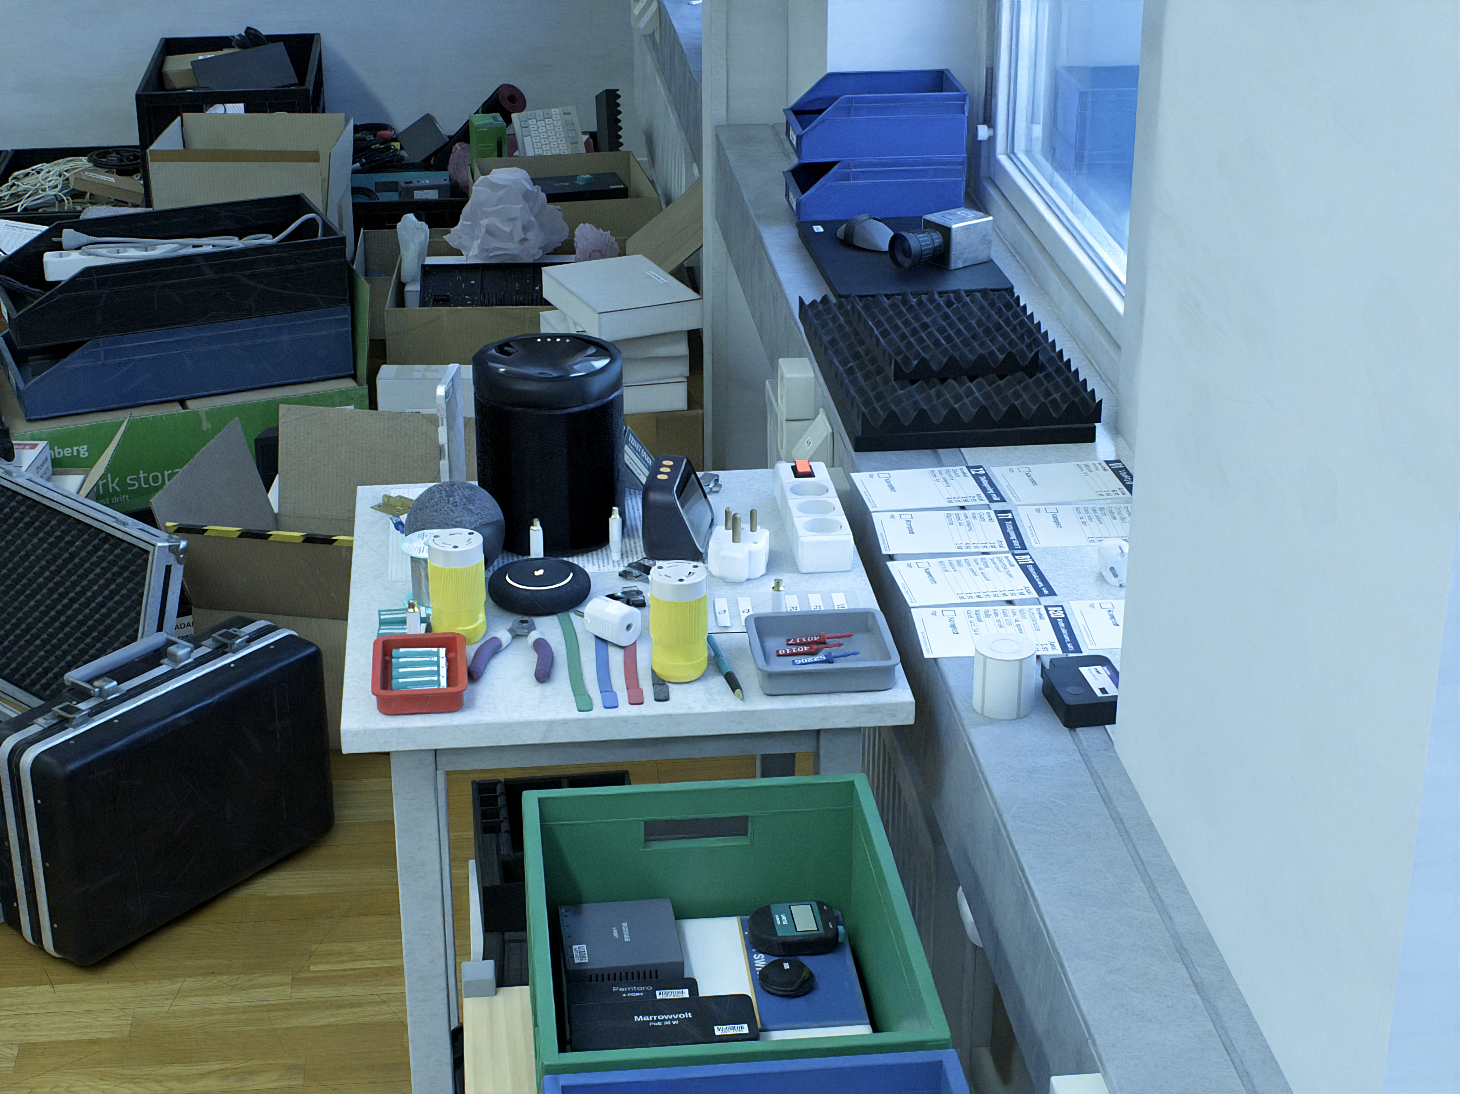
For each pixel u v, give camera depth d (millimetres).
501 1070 2140
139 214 4485
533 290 4651
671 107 5237
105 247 4438
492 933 2575
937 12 3626
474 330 4485
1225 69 1748
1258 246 1694
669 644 2237
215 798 3244
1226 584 1803
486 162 5351
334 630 3620
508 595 2385
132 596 3366
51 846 3077
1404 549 1450
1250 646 1753
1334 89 1531
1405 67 1413
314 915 3289
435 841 2281
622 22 6387
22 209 6167
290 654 3307
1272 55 1645
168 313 4277
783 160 3897
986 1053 2773
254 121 5017
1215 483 1819
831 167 3663
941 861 2493
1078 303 3129
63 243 4415
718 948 2139
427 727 2187
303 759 3362
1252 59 1687
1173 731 1960
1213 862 1865
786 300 3282
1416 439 1424
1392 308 1452
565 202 5038
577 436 2461
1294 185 1614
